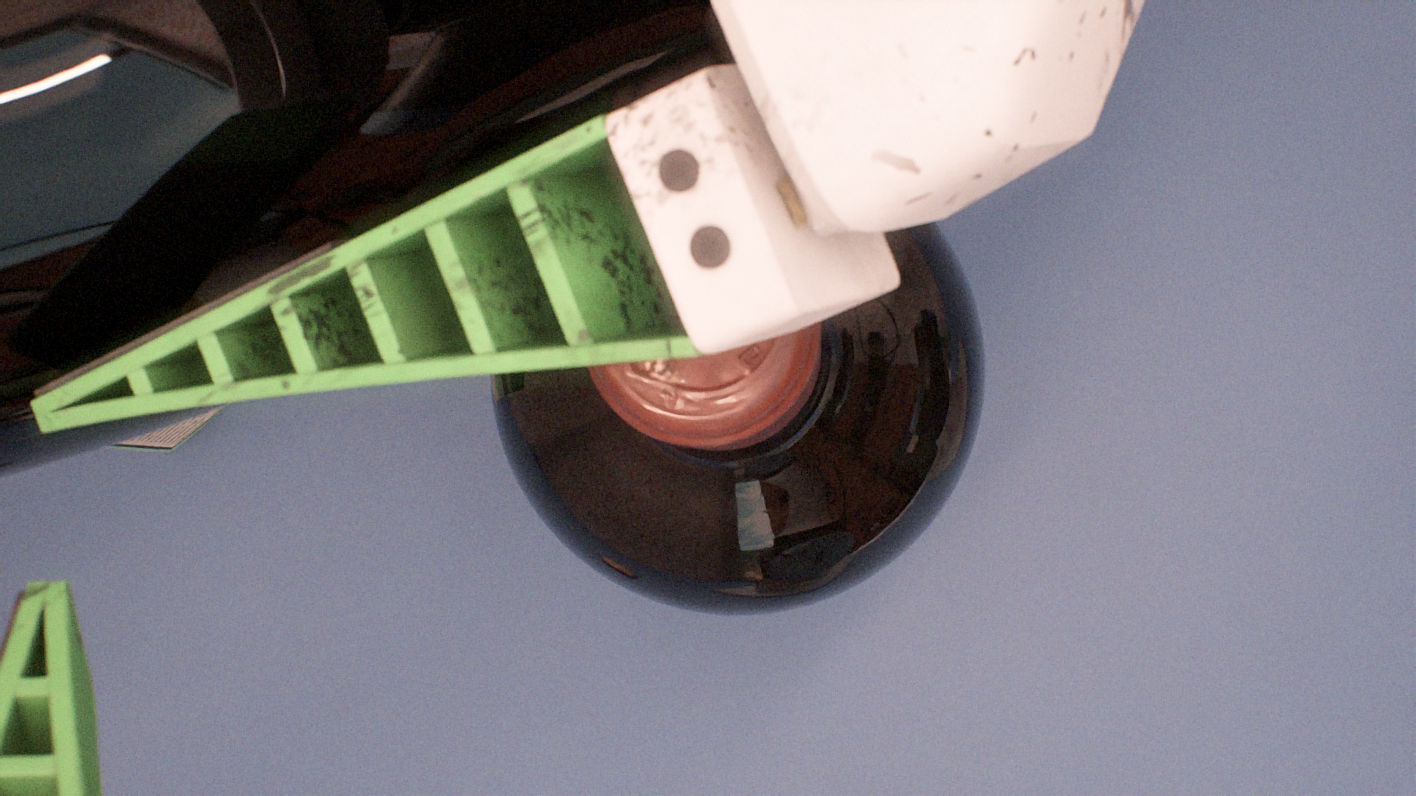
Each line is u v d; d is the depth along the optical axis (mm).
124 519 659
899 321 433
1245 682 646
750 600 446
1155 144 653
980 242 654
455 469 656
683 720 651
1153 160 653
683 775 650
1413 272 649
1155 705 647
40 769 253
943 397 439
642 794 651
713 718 651
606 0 358
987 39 260
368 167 340
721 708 651
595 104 361
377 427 658
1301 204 651
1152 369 650
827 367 421
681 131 279
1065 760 647
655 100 281
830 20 264
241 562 657
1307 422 648
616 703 652
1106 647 648
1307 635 646
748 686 651
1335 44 652
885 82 264
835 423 427
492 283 298
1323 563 647
